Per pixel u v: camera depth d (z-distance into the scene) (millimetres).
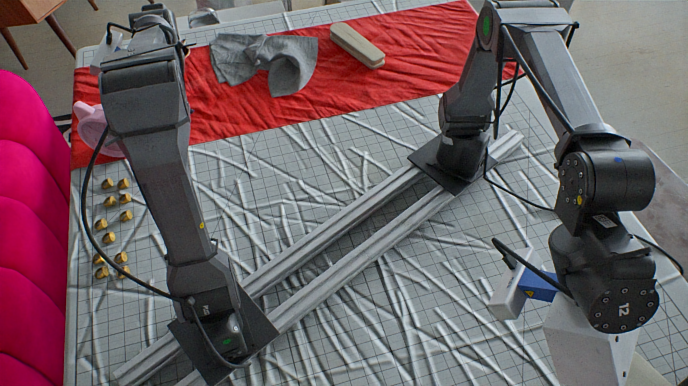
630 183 426
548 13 597
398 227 926
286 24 1357
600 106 2510
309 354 815
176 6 3068
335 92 1190
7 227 1338
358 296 875
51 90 2617
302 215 979
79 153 1079
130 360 780
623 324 433
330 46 1296
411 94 1184
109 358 813
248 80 1219
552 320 507
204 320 718
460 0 1416
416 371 797
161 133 547
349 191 1014
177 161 554
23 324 1249
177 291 664
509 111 1148
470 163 960
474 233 951
